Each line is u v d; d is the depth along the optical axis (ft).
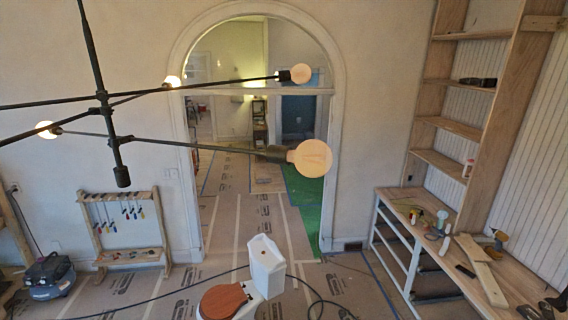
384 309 8.792
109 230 9.594
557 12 5.729
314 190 16.291
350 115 9.177
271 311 8.660
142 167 8.878
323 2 7.746
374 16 8.077
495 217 7.501
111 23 7.242
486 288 5.897
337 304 8.890
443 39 8.131
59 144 8.246
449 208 9.155
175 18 7.399
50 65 7.420
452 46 8.646
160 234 9.942
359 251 11.344
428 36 8.521
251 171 18.740
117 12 7.167
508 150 6.935
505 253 7.115
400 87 9.039
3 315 8.266
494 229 6.909
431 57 8.689
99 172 8.746
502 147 6.873
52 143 8.207
